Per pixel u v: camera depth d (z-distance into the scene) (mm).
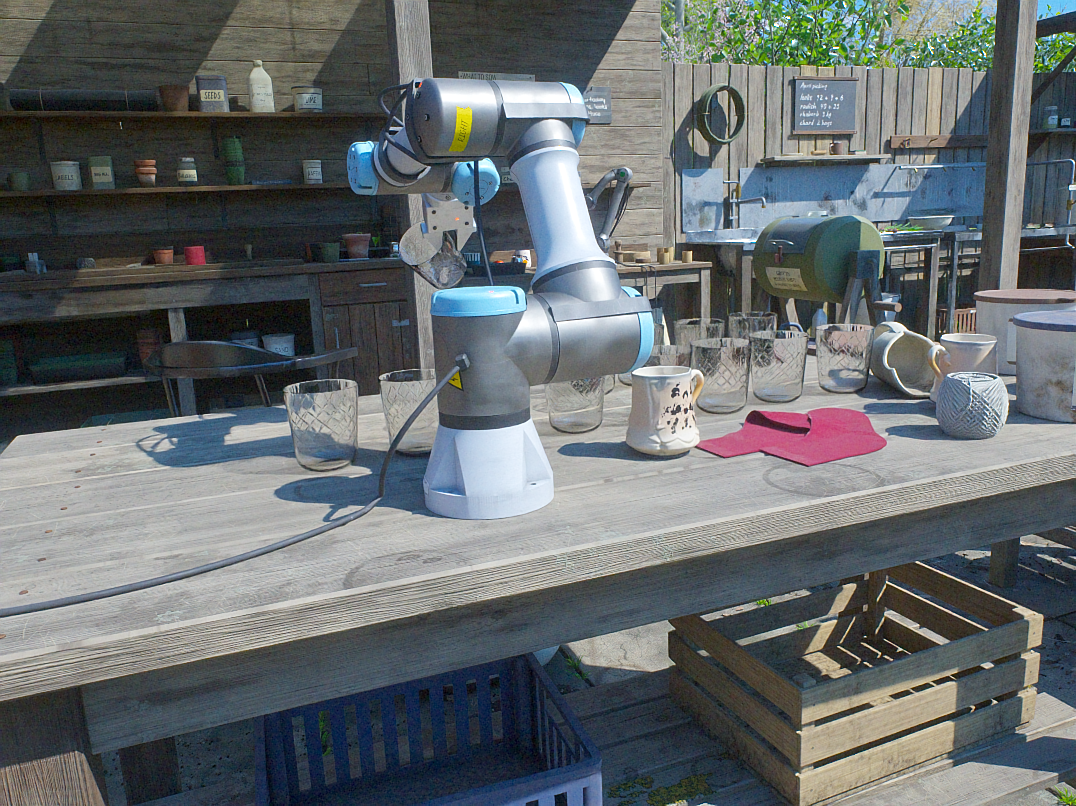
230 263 3607
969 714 1261
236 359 2285
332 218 4241
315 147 4151
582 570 715
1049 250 5829
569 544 715
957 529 964
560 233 853
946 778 1217
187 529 792
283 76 4043
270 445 1091
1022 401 1077
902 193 5616
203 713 686
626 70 4669
